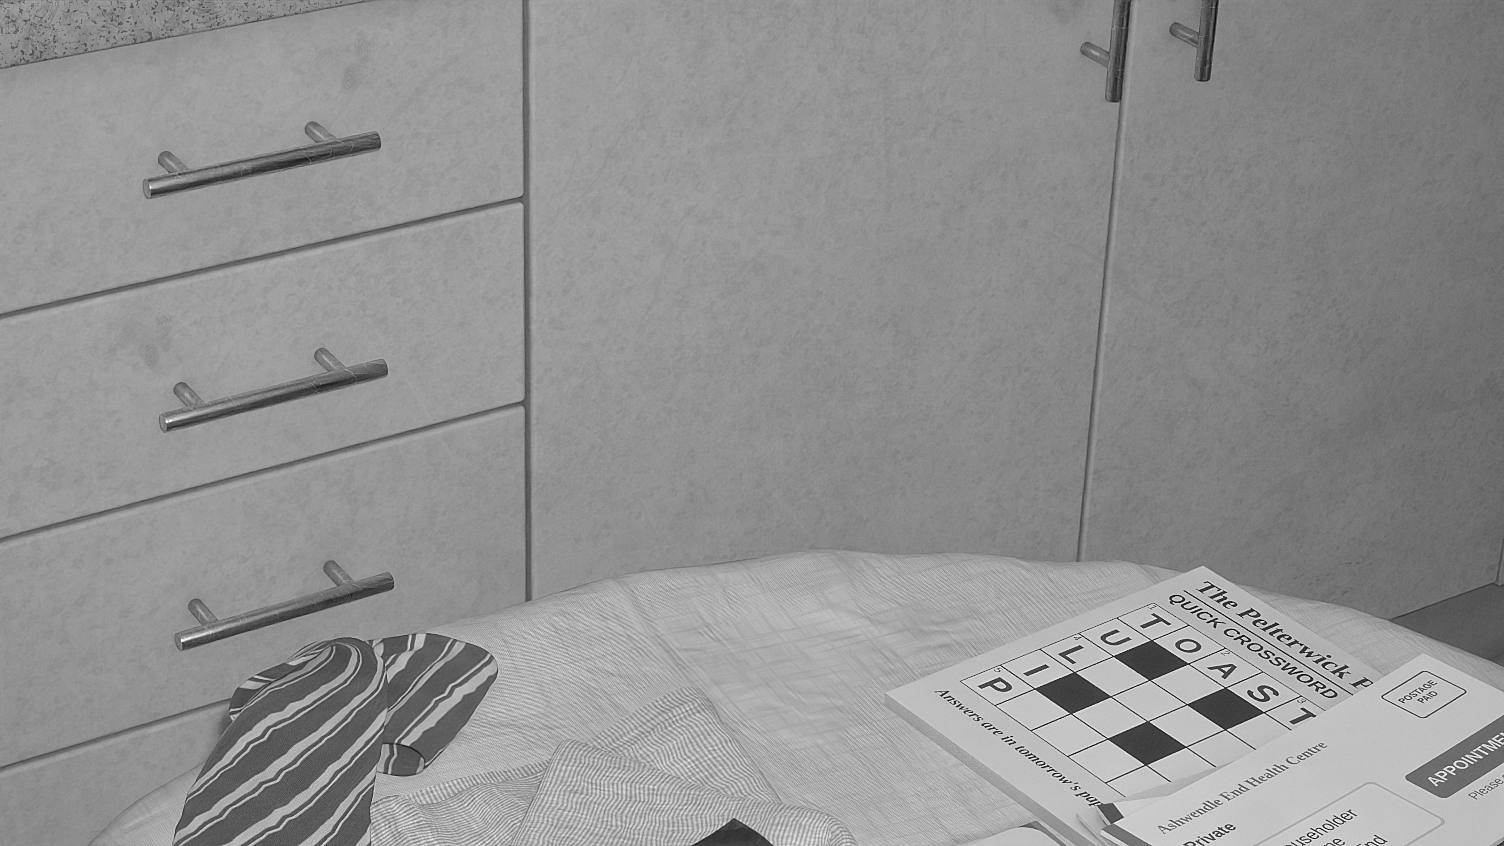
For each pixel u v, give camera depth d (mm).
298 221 1875
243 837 1247
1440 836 1263
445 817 1270
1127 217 2275
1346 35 2324
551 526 2091
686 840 1236
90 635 1919
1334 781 1298
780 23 2018
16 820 1947
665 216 2032
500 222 1960
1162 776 1316
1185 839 1254
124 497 1890
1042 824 1294
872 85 2084
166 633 1951
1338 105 2352
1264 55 2284
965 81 2129
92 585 1904
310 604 1952
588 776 1274
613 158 1988
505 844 1250
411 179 1908
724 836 1227
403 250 1927
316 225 1884
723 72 2009
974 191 2178
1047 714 1356
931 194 2156
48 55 1712
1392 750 1320
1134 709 1361
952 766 1330
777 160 2066
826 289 2139
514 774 1307
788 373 2153
